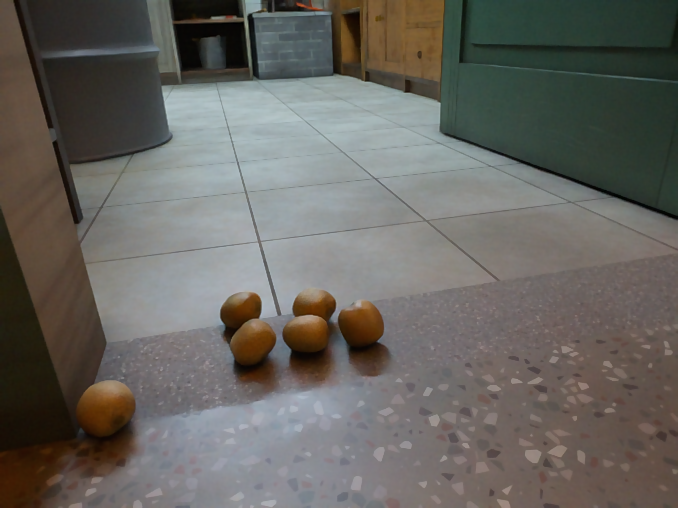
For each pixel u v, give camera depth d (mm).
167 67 3613
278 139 1639
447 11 1474
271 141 1613
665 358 508
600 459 394
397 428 433
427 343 548
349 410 456
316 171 1244
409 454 406
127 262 778
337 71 4041
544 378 487
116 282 715
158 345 564
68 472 402
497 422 435
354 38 3806
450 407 454
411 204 983
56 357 416
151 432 440
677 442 407
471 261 734
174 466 404
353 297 649
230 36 4124
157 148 1578
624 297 623
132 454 417
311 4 4136
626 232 813
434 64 2294
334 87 3100
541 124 1147
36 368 403
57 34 1305
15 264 368
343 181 1152
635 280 662
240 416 454
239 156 1430
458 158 1311
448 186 1084
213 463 405
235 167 1313
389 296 647
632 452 400
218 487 383
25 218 391
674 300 612
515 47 1215
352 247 799
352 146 1497
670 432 417
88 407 422
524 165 1221
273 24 3679
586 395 462
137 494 380
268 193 1087
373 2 3007
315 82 3458
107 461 411
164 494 379
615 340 540
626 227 832
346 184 1128
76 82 1363
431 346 542
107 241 862
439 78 2261
